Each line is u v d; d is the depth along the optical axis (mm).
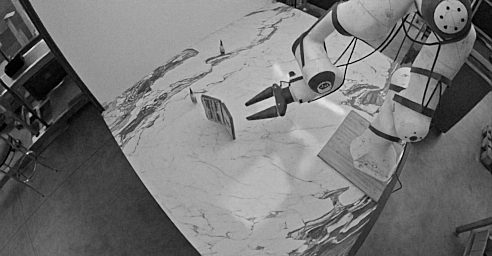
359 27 395
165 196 735
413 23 3090
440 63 345
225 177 777
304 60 593
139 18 848
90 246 1317
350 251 613
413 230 1344
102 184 1631
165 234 1430
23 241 1209
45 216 1401
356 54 1156
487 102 2097
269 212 704
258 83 1026
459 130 1847
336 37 1246
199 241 650
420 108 425
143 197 1586
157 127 901
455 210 1366
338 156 798
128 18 805
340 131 859
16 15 2688
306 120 906
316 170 783
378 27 371
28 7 416
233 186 758
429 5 248
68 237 1330
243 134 875
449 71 340
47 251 1217
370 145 689
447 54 320
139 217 1492
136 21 846
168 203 721
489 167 1520
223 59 1128
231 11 1265
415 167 1653
